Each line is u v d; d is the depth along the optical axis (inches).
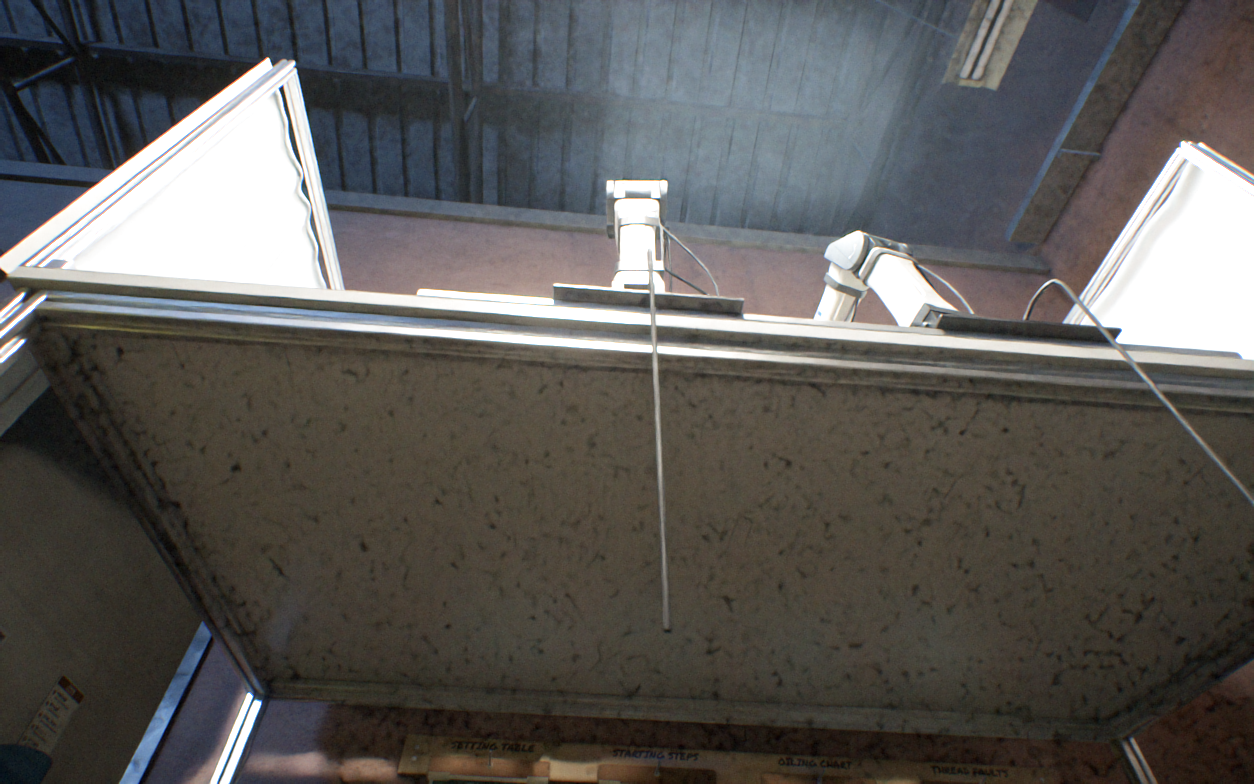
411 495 33.08
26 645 130.44
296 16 197.06
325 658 44.71
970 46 92.18
